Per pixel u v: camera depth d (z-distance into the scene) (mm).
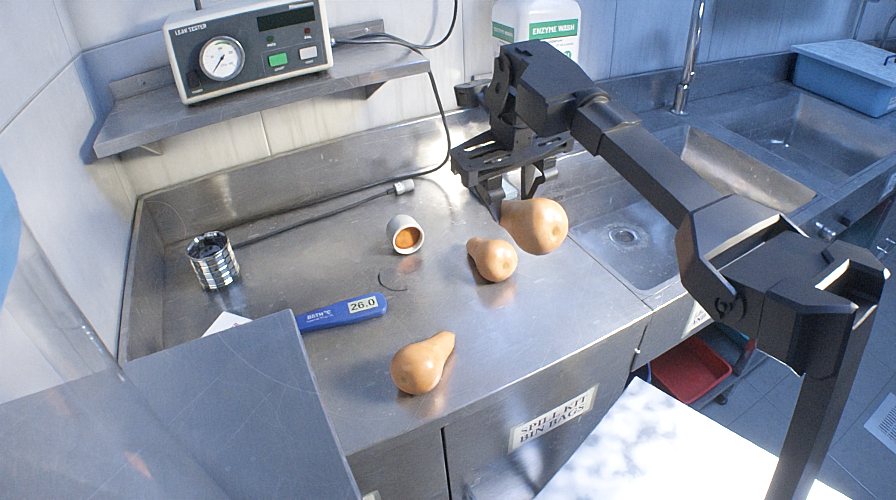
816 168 1513
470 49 1021
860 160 1405
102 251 582
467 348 679
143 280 692
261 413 218
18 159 395
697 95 1441
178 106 658
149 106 675
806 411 250
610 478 562
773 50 1550
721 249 277
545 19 893
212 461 195
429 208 975
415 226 834
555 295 759
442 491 730
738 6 1339
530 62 418
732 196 310
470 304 751
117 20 669
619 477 562
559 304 742
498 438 709
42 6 515
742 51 1464
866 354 1584
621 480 558
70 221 497
